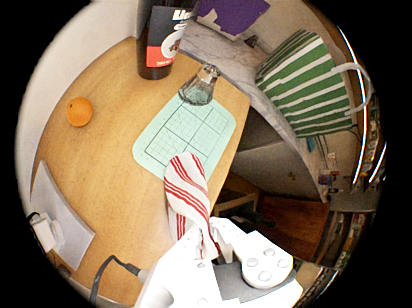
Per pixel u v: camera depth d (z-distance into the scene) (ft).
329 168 2.557
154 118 0.546
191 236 0.232
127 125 0.495
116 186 0.439
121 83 0.492
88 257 0.237
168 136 0.563
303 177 1.753
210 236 0.305
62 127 0.309
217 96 0.727
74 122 0.288
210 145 0.645
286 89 0.770
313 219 1.896
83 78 0.369
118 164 0.458
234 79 0.834
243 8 0.462
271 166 2.100
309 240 1.613
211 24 0.846
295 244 1.980
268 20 0.750
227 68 0.831
